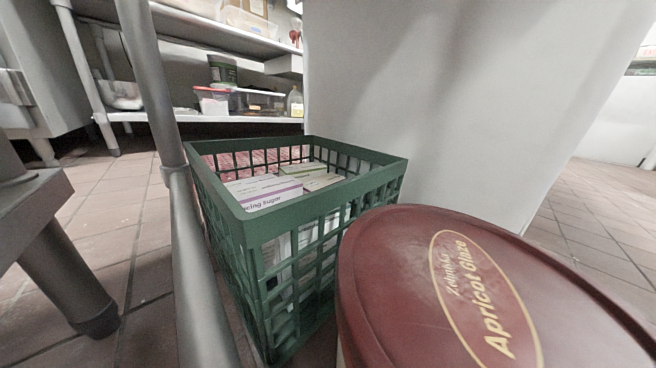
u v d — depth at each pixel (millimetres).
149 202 581
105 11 939
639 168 2351
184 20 943
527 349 100
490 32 235
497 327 111
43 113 666
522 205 256
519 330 110
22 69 599
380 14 335
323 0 424
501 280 146
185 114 1101
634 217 810
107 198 577
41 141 704
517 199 257
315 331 288
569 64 194
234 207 141
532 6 203
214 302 132
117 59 1247
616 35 168
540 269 161
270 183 326
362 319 104
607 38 172
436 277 144
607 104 2480
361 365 88
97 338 236
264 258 333
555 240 584
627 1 159
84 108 1027
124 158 937
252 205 278
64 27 698
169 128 319
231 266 238
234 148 390
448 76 282
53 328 245
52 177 178
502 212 273
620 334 110
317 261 221
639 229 700
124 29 250
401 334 104
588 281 143
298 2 478
